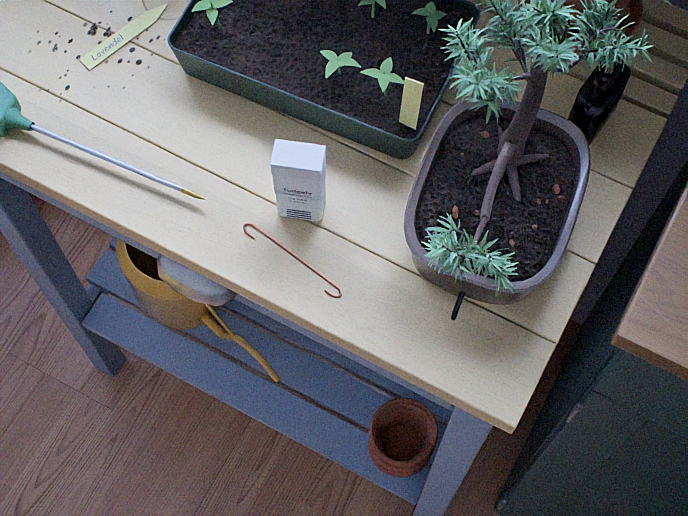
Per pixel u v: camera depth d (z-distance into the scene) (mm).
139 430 1623
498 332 850
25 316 1694
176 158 909
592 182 905
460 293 828
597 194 901
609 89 865
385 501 1586
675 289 802
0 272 1724
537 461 1200
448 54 906
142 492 1586
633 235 1404
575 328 1700
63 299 1346
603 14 705
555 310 858
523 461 1398
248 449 1614
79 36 957
